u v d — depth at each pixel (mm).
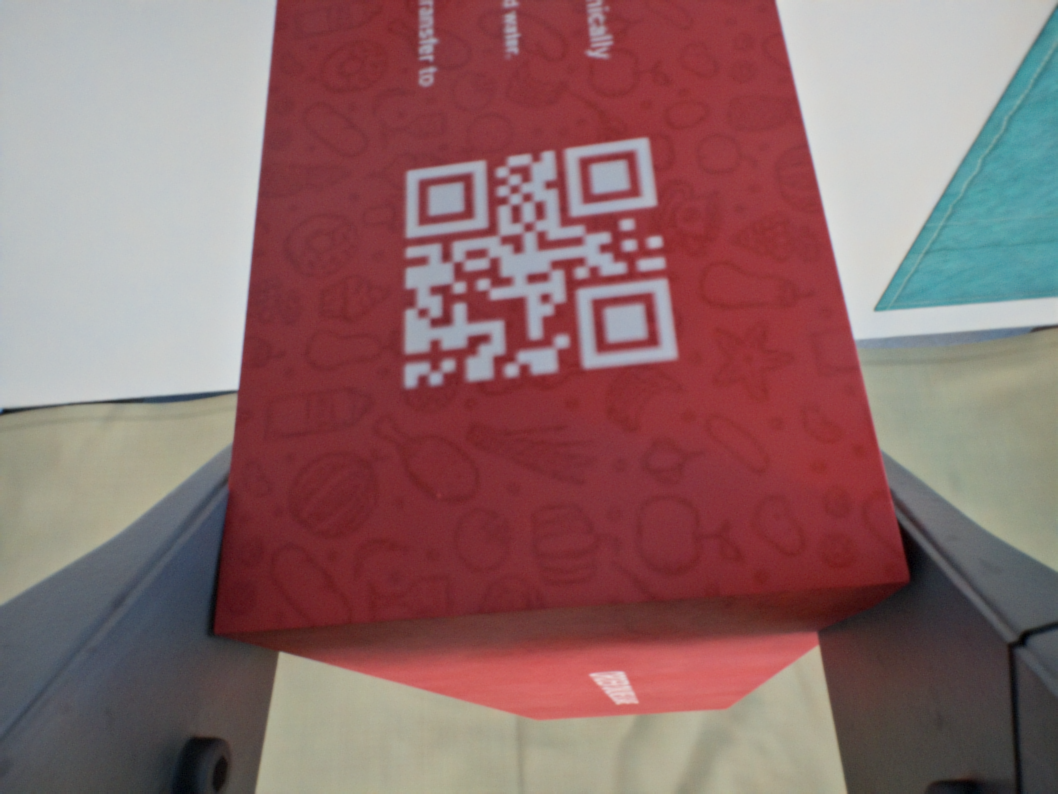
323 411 83
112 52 277
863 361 511
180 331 453
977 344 514
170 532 73
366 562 76
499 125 93
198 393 1073
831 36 286
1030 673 56
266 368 85
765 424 75
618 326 81
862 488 72
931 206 381
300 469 80
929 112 324
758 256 82
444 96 96
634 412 78
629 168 88
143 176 335
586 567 73
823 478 73
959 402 502
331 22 104
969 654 63
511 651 97
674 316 81
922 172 358
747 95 90
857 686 83
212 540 77
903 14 279
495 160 91
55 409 535
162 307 429
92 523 504
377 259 89
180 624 71
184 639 72
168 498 78
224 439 518
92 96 295
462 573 74
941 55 297
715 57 92
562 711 227
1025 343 505
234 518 79
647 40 95
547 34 97
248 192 348
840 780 418
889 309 465
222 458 86
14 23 265
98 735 60
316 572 76
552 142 91
